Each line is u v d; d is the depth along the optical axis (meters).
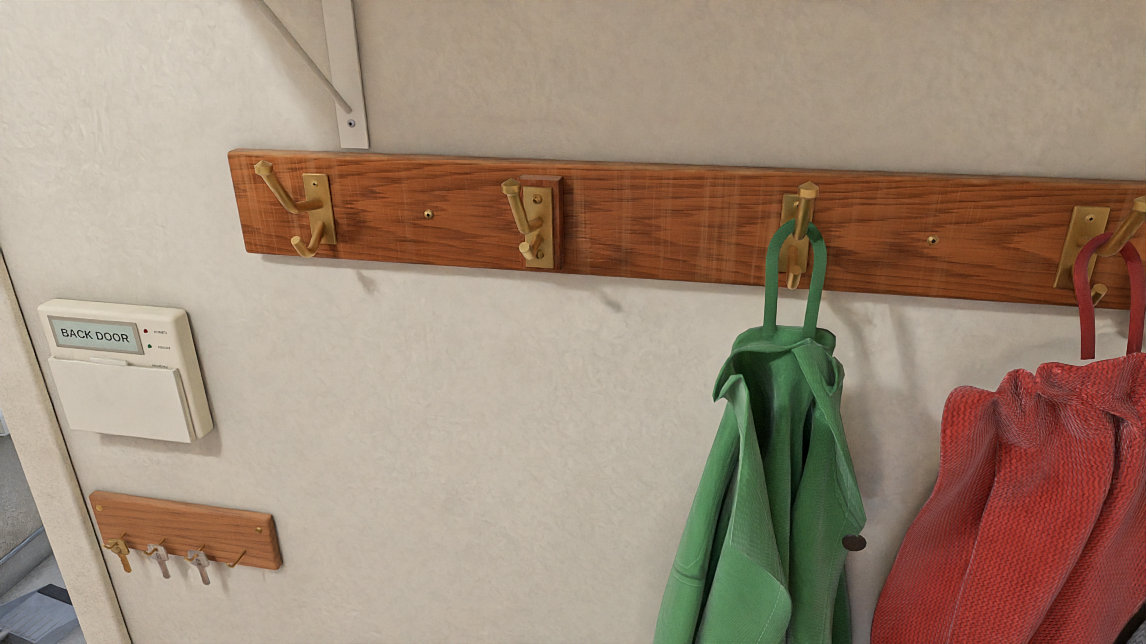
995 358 0.609
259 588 0.898
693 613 0.617
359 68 0.617
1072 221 0.537
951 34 0.524
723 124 0.579
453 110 0.618
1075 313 0.582
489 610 0.836
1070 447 0.551
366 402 0.755
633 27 0.564
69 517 0.894
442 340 0.708
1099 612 0.602
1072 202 0.535
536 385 0.707
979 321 0.600
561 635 0.829
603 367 0.685
